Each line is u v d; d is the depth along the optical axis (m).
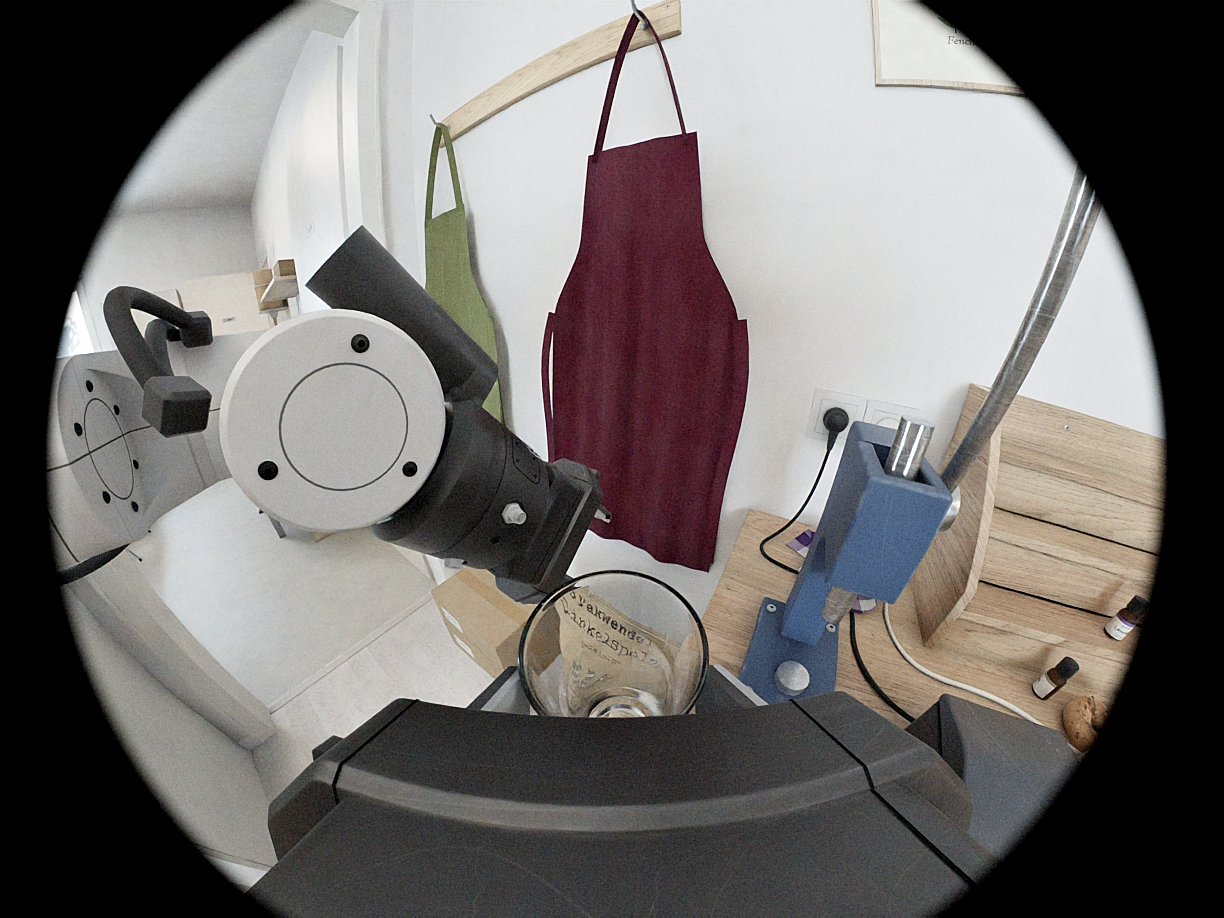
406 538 0.133
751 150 0.369
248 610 1.094
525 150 0.552
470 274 0.717
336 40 0.677
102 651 0.281
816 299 0.418
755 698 0.074
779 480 0.560
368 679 0.937
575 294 0.590
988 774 0.106
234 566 1.327
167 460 0.078
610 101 0.401
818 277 0.403
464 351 0.146
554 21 0.384
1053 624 0.206
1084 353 0.217
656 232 0.465
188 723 0.425
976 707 0.155
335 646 1.033
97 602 0.312
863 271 0.365
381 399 0.083
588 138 0.480
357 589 1.320
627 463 0.682
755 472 0.581
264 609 1.120
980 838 0.082
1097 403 0.221
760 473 0.576
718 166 0.404
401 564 1.501
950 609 0.267
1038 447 0.280
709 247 0.470
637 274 0.513
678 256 0.460
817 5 0.213
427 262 0.790
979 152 0.210
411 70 0.586
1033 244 0.217
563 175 0.539
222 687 0.556
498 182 0.619
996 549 0.271
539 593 0.230
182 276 1.956
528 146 0.544
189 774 0.323
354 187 0.649
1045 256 0.212
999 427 0.259
